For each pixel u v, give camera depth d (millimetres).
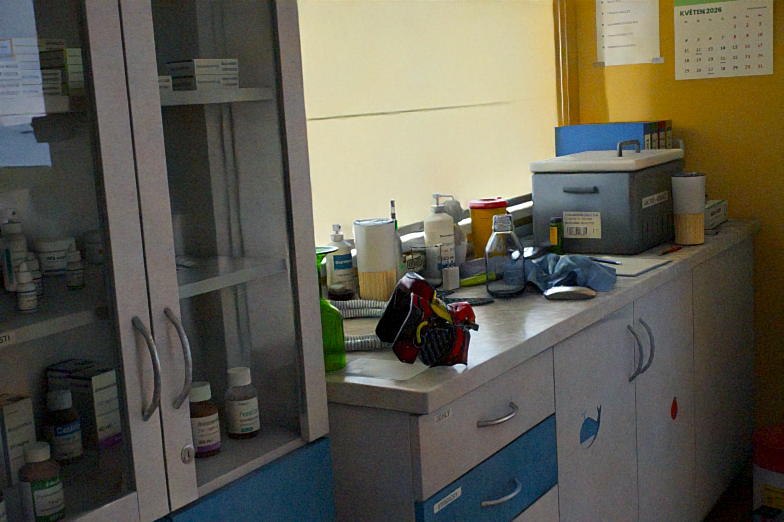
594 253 2782
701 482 2893
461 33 2819
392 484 1664
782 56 3168
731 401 3122
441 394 1630
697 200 2791
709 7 3256
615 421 2324
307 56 2262
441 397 1630
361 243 2181
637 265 2542
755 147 3255
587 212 2769
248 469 1512
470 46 2863
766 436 2895
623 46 3424
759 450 2887
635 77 3423
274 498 1536
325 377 1711
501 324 2016
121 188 1268
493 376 1775
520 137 3137
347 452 1703
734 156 3294
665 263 2559
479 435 1788
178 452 1366
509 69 3063
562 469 2089
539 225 2851
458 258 2626
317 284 1605
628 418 2393
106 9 1239
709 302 2895
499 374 1794
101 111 1238
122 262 1274
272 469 1530
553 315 2067
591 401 2203
